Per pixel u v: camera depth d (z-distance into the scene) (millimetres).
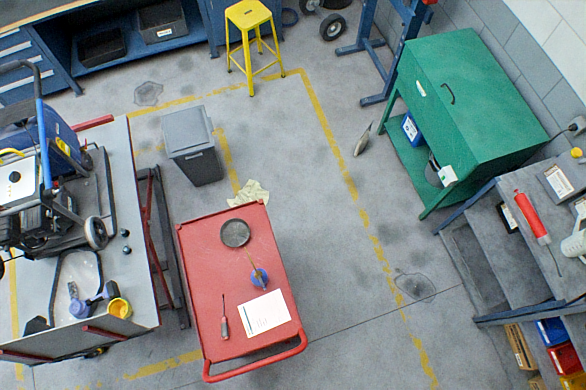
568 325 1476
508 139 1768
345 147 2823
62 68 2687
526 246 1977
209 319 1573
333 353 2213
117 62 2911
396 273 2425
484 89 1897
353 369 2176
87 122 2064
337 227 2551
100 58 2819
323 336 2253
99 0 2327
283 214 2583
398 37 3057
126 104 2958
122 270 1754
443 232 2424
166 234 2493
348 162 2768
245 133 2858
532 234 1609
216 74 3100
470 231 2426
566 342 1704
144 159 2746
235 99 2993
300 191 2660
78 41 2857
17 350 1314
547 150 1868
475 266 2327
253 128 2879
